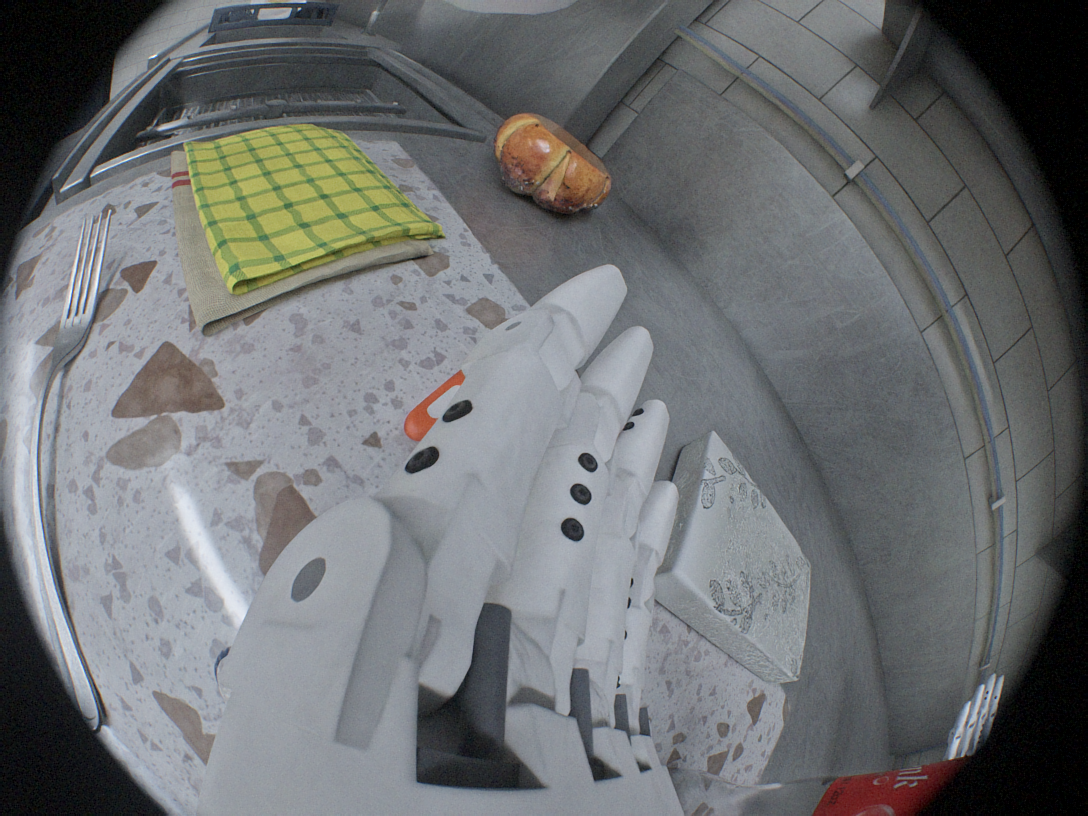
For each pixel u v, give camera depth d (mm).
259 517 78
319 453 99
